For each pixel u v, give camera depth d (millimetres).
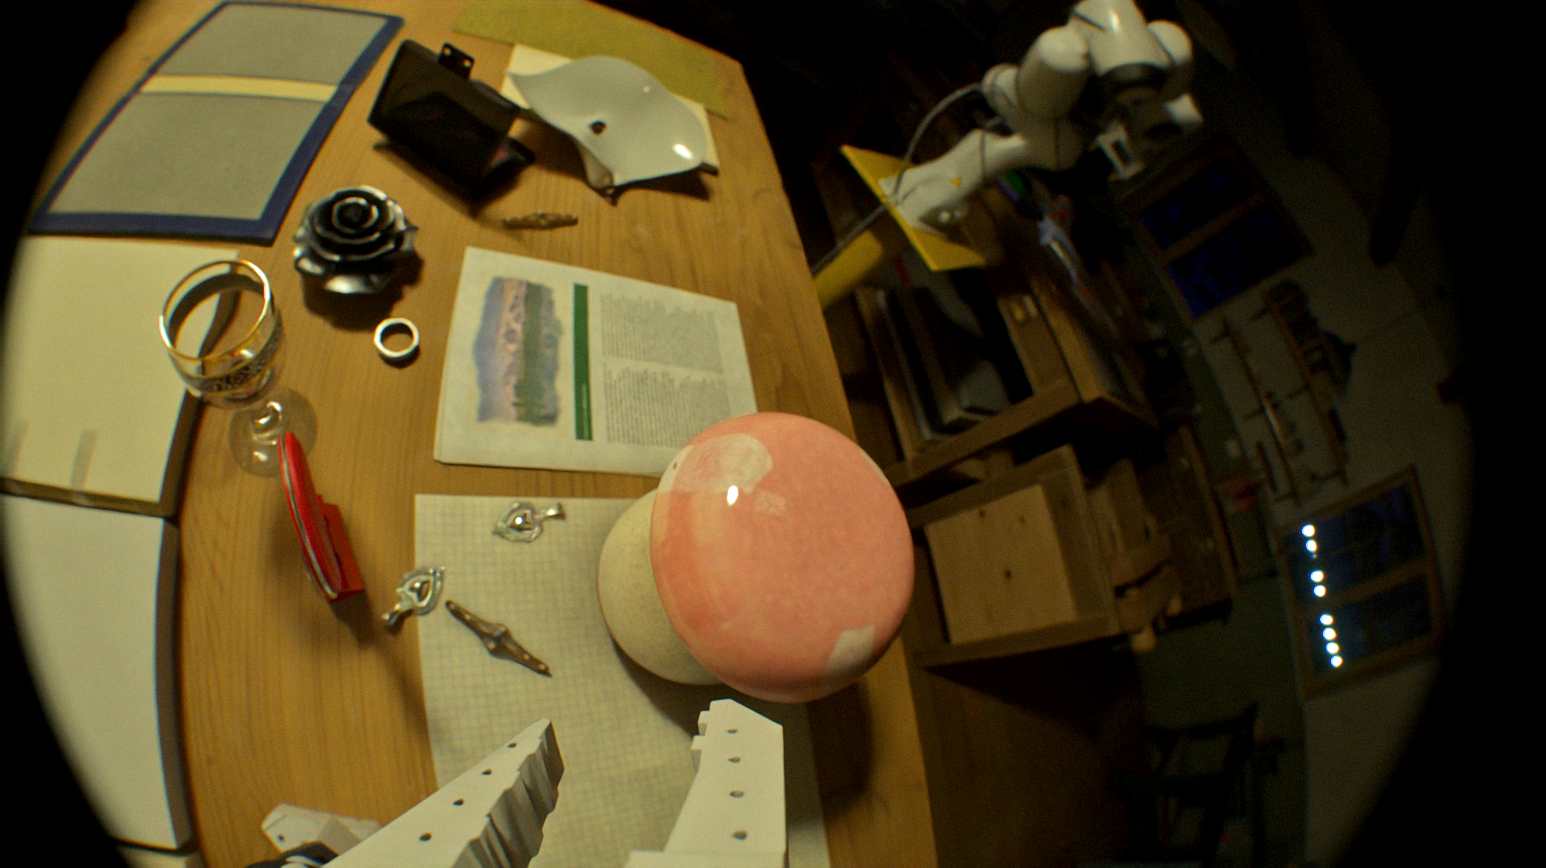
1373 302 1477
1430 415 1156
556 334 304
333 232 209
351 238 225
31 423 88
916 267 2100
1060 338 1182
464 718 193
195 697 124
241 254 200
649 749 233
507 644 215
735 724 90
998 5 2750
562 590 246
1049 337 1247
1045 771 1754
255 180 210
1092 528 1137
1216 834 1835
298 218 228
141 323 141
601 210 371
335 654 173
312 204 218
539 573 243
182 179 177
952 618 1495
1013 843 1485
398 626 195
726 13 2552
